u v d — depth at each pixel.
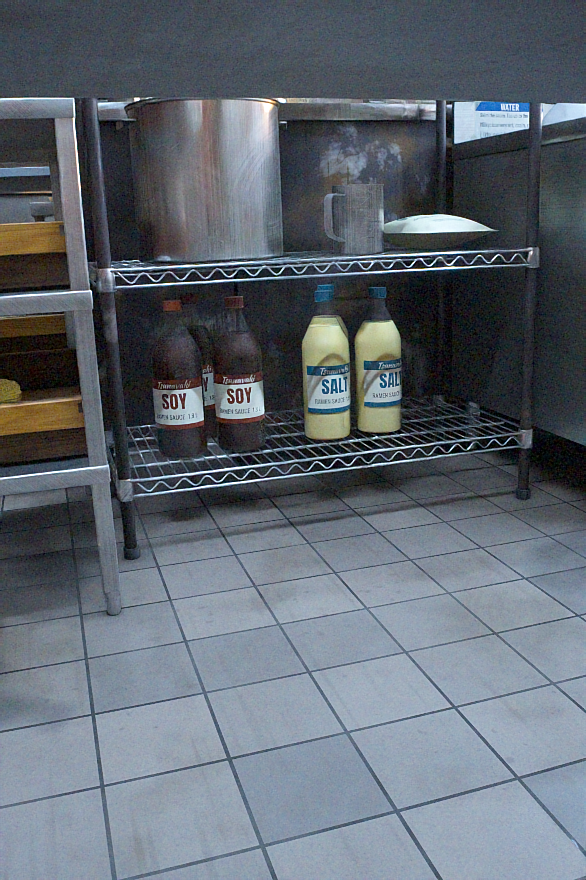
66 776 0.917
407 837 0.806
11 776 0.919
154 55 0.229
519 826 0.813
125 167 1.822
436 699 1.043
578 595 1.313
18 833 0.828
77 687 1.102
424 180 2.045
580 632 1.195
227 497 1.866
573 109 1.691
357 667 1.128
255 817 0.843
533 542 1.537
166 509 1.801
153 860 0.787
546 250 1.682
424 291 2.120
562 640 1.175
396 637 1.205
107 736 0.990
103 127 1.787
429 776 0.896
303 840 0.808
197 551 1.559
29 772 0.926
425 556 1.494
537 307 1.738
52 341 1.979
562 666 1.106
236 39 0.214
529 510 1.706
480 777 0.890
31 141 1.569
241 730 0.994
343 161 1.970
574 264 1.598
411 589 1.362
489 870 0.758
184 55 0.231
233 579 1.429
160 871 0.773
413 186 2.040
